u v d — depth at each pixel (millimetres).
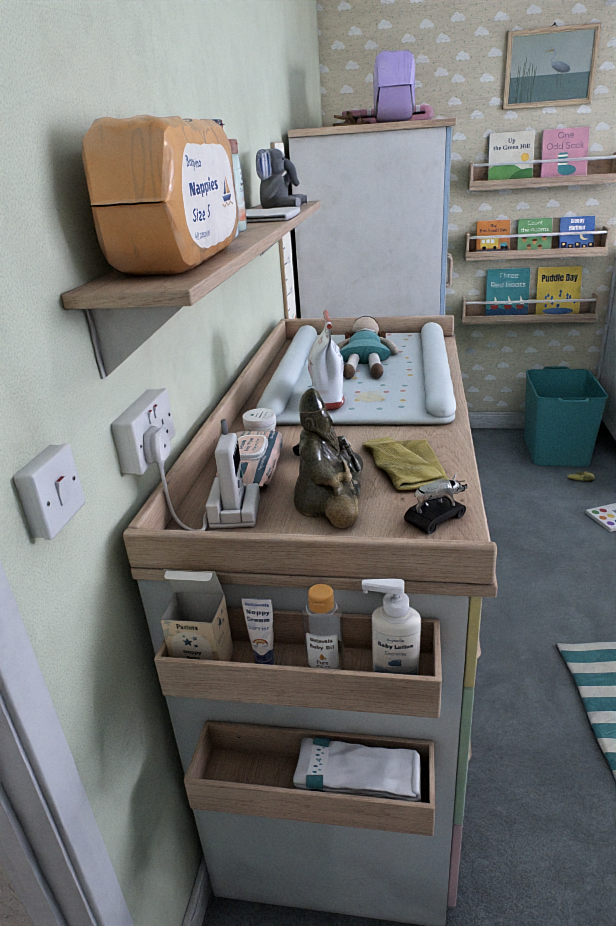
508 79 2606
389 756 988
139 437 920
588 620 2025
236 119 1494
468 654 915
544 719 1700
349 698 827
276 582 889
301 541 849
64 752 770
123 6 918
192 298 747
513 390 3250
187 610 917
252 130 1639
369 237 2086
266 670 826
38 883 821
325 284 2183
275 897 1314
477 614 877
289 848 1220
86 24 817
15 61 676
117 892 919
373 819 943
